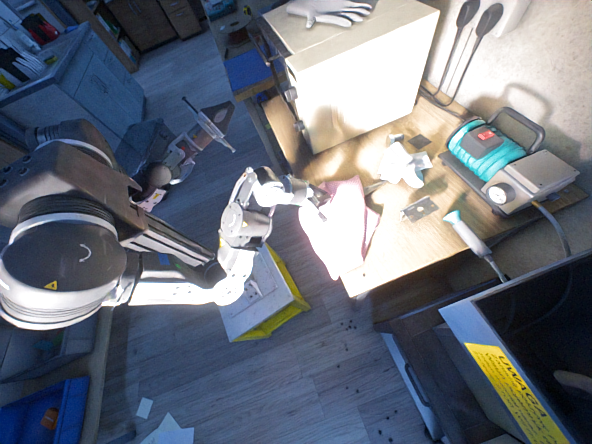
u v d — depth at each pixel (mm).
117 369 1369
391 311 1180
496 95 567
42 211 268
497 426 530
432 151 613
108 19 3707
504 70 527
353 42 478
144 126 2085
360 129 664
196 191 1989
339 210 548
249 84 924
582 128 439
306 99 524
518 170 414
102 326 1317
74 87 1867
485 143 449
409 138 653
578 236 520
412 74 566
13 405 1126
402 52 508
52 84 1703
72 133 379
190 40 3950
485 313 293
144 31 3892
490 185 474
